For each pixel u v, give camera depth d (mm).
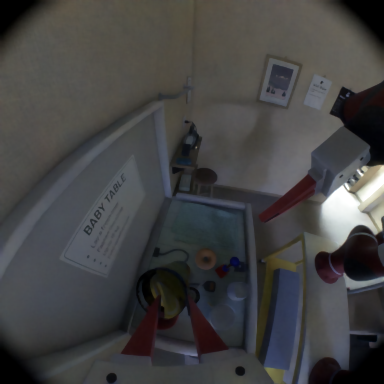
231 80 990
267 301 840
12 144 97
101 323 280
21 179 117
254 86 980
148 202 596
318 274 538
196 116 1315
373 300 428
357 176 1962
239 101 1115
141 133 426
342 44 465
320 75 719
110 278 342
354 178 1950
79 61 148
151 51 345
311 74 745
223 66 915
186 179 1164
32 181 134
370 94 100
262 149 1427
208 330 96
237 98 1098
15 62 65
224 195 1914
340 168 111
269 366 459
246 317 397
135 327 362
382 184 1362
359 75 557
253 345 302
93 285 266
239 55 819
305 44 595
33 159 131
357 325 450
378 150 90
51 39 89
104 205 304
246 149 1477
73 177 169
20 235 94
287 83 867
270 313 747
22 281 106
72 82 154
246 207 733
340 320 349
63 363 106
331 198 1919
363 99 122
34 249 132
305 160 1368
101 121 252
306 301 464
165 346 309
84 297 231
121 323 398
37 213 116
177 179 1212
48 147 151
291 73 796
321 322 372
